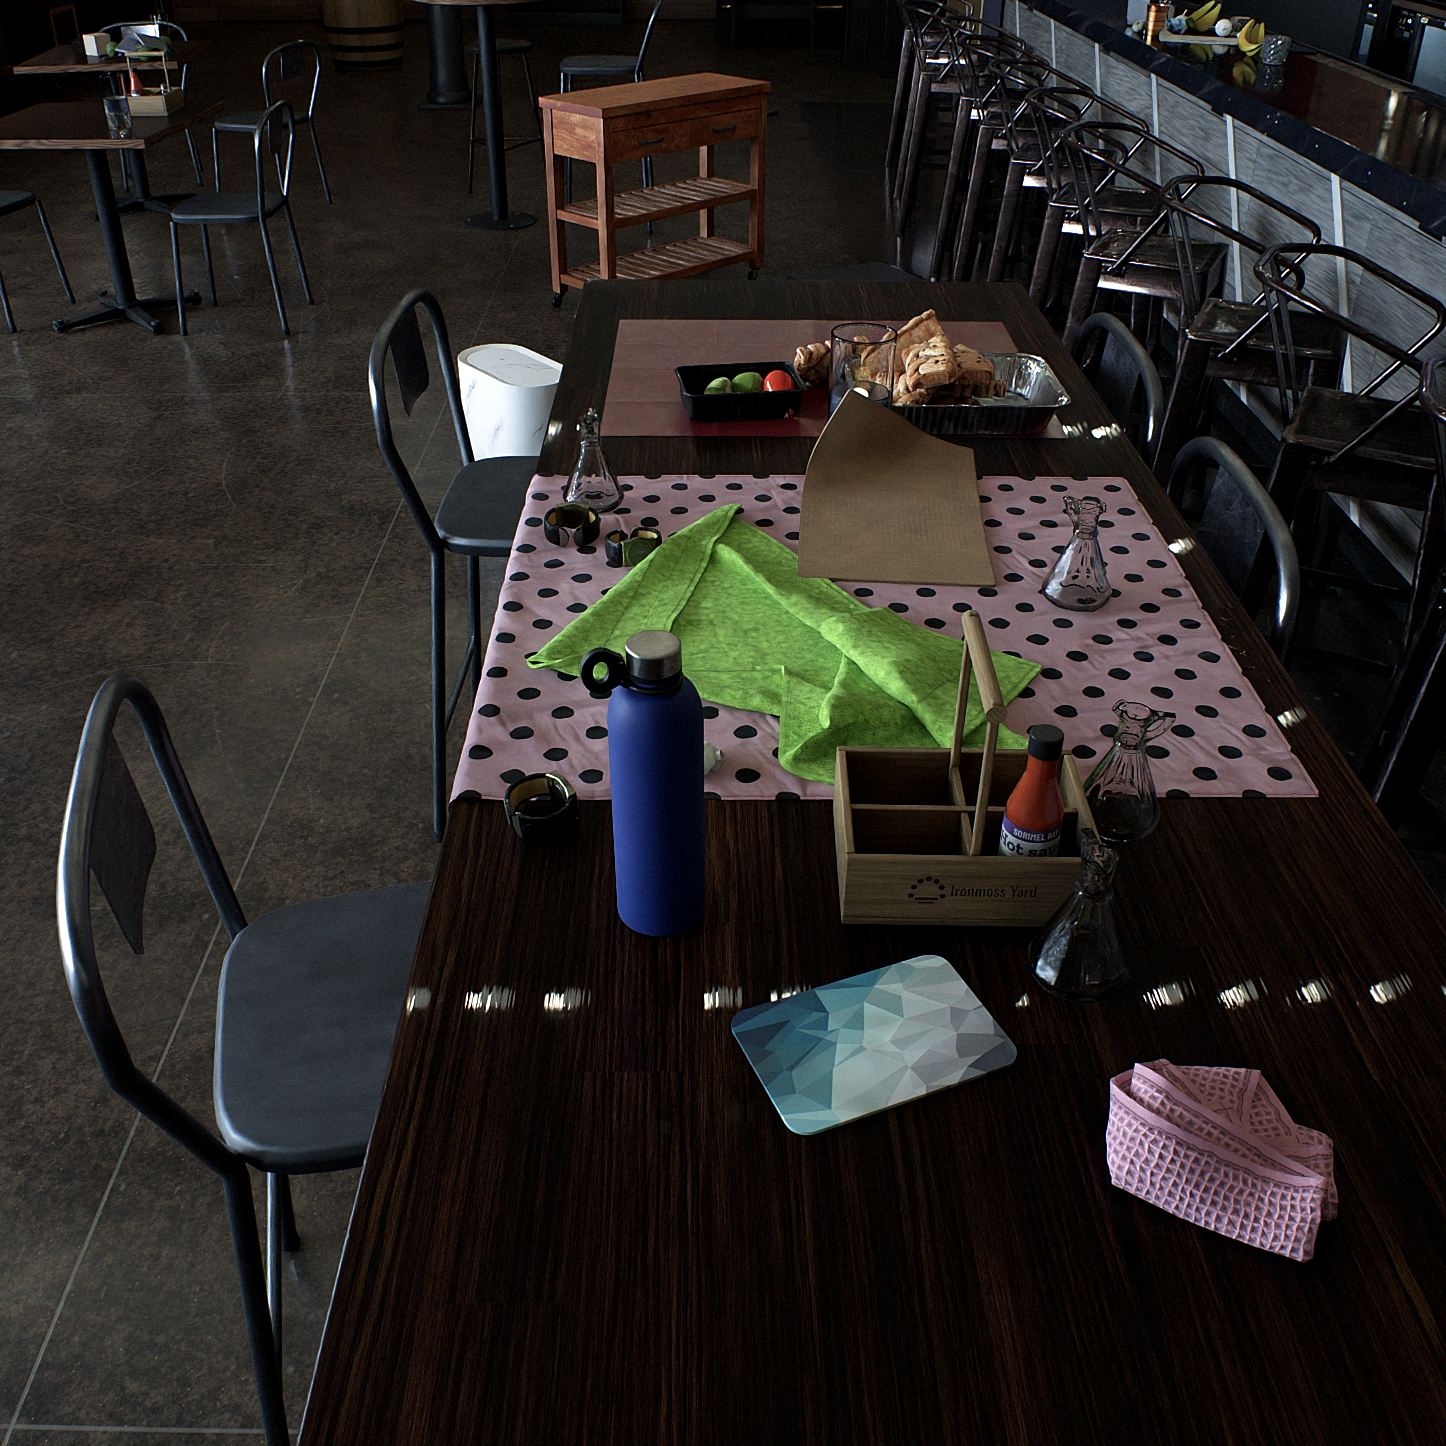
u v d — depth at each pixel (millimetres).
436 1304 838
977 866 1099
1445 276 3234
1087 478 1908
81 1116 2088
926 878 1106
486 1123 957
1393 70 8018
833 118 9265
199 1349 1768
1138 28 4970
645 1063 1006
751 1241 880
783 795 1282
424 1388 792
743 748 1345
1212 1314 836
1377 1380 798
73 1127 2070
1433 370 1999
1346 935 1127
